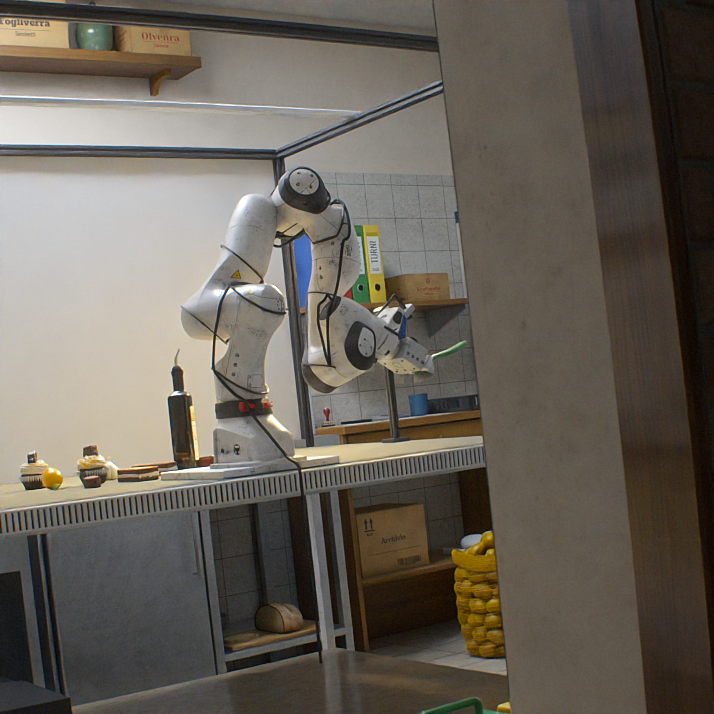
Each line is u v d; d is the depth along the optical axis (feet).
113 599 13.230
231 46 17.135
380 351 9.400
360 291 16.804
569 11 3.811
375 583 15.998
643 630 3.727
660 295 3.604
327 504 15.157
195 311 9.065
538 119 4.057
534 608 4.216
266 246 9.265
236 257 9.137
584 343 3.960
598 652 3.983
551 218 4.041
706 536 3.533
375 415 17.960
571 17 3.807
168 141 16.428
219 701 11.229
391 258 18.397
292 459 8.553
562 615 4.109
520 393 4.211
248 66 17.267
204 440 12.776
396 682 11.286
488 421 4.349
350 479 8.842
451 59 4.380
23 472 9.713
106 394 12.206
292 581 16.892
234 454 8.828
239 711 10.766
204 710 10.924
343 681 11.564
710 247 3.658
